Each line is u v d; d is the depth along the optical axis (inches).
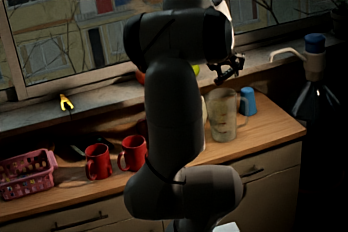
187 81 30.15
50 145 65.20
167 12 32.57
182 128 30.94
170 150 31.85
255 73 71.29
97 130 70.73
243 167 58.89
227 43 30.84
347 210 79.26
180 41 31.32
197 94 30.97
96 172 57.89
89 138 67.73
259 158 58.77
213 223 34.48
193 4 33.94
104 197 57.00
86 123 69.94
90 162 56.66
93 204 57.17
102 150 59.76
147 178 34.15
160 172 33.06
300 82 73.54
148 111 31.91
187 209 33.84
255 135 59.57
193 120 31.01
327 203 84.02
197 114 31.15
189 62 32.29
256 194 61.36
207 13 31.09
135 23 33.19
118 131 68.95
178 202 33.80
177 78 29.90
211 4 36.03
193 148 31.81
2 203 57.73
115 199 57.40
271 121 61.79
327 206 83.23
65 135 70.20
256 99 68.59
